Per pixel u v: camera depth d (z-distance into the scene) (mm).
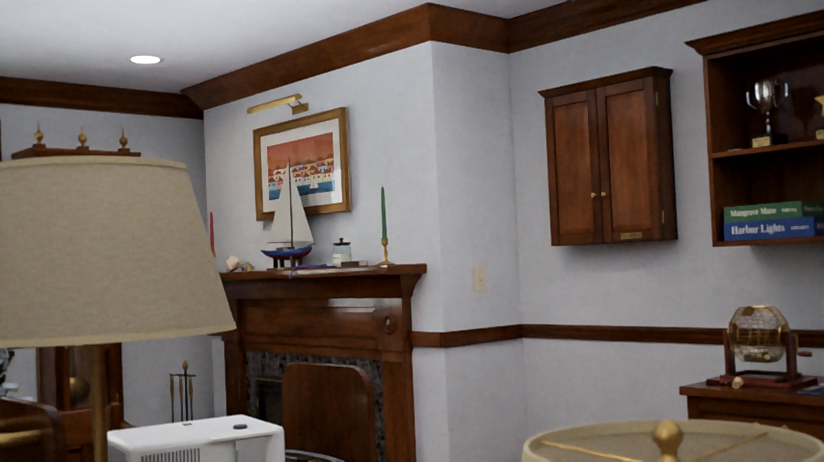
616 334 3984
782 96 3430
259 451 1804
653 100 3714
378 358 4375
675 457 687
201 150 5920
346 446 2004
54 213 1231
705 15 3671
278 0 3861
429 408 4147
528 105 4357
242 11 3999
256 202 5103
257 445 1802
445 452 4073
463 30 4191
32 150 4879
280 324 4964
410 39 4183
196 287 1305
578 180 3998
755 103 3331
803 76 3371
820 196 3329
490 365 4252
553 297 4258
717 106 3408
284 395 2178
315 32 4404
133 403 5536
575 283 4164
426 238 4149
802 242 3105
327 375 2052
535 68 4323
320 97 4727
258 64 4970
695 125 3709
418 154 4182
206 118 5582
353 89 4526
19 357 5119
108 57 4721
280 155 4957
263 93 5117
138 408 5555
